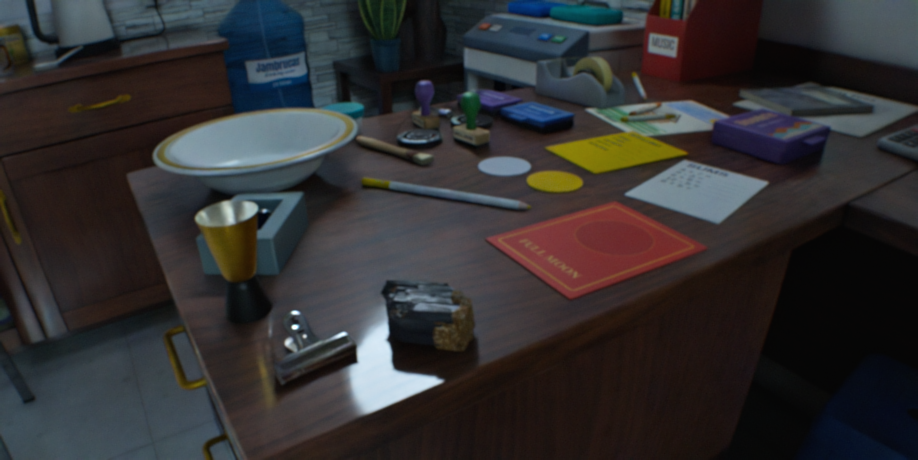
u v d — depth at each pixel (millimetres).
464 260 514
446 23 2134
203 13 1850
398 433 375
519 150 753
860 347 1153
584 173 676
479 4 1933
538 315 437
